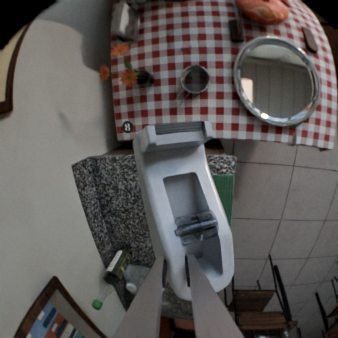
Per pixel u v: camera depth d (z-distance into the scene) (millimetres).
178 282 139
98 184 555
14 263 262
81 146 498
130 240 646
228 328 68
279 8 228
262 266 1755
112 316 684
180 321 1674
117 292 734
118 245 673
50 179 385
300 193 1316
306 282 1798
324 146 482
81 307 482
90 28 377
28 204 317
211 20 368
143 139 138
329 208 1316
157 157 159
